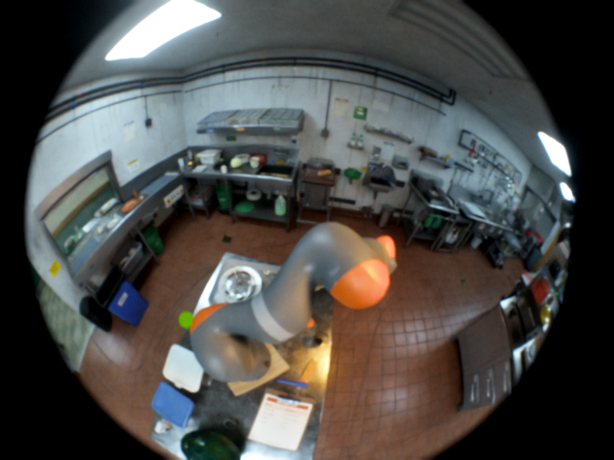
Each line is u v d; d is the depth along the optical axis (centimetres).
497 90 45.8
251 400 42.2
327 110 207.5
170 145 222.3
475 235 245.1
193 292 166.1
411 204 275.3
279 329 29.5
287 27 90.7
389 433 45.2
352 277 28.8
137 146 153.3
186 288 168.0
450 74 89.6
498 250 200.8
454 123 165.8
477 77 55.8
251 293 87.4
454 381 68.4
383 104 186.6
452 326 130.1
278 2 47.0
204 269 194.8
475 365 55.6
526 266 159.0
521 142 89.1
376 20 55.4
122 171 138.2
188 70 172.9
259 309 31.4
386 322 152.7
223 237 244.7
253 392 45.8
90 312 62.0
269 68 177.3
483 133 149.7
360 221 299.5
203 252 216.8
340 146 240.3
